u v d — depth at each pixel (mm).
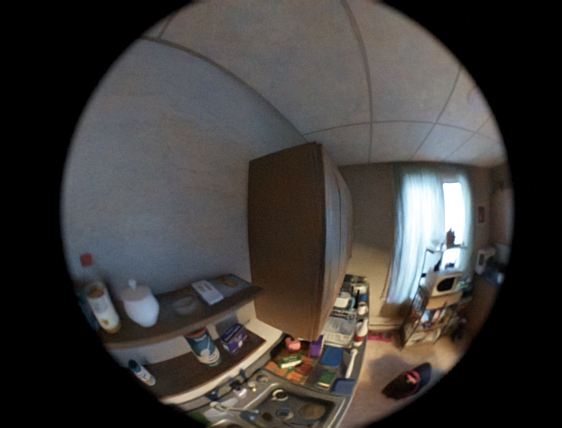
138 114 130
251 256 519
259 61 326
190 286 268
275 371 402
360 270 1548
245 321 458
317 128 912
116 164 114
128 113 97
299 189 411
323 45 229
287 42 228
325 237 372
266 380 318
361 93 476
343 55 261
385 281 1334
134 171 169
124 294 72
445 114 256
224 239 431
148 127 175
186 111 269
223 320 366
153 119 181
